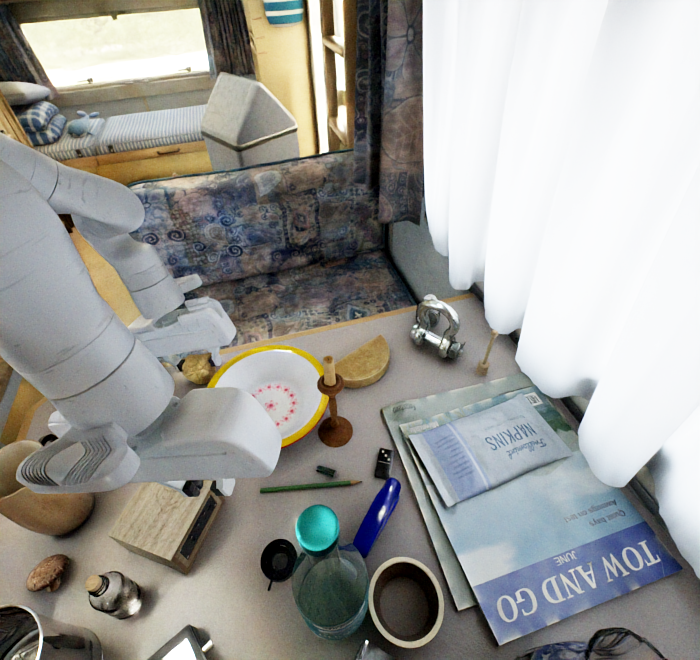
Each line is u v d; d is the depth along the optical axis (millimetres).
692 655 447
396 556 533
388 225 1449
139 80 2769
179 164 2571
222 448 314
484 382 729
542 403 682
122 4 2486
